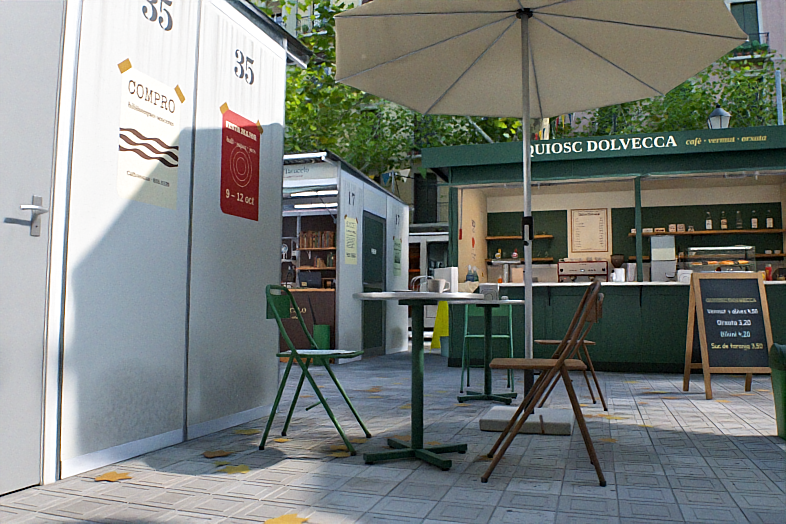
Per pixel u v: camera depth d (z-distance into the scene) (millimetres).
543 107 4846
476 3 3487
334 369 7060
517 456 2886
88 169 2568
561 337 7097
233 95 3635
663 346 6764
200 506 2107
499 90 4642
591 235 9470
